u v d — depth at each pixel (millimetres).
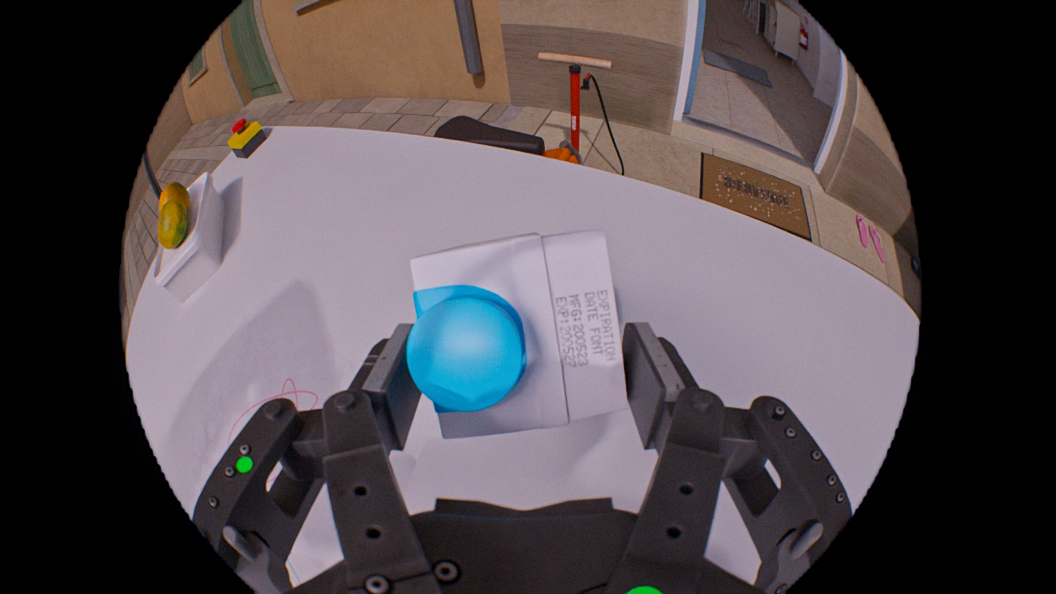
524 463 277
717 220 390
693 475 52
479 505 57
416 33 1745
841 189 1362
